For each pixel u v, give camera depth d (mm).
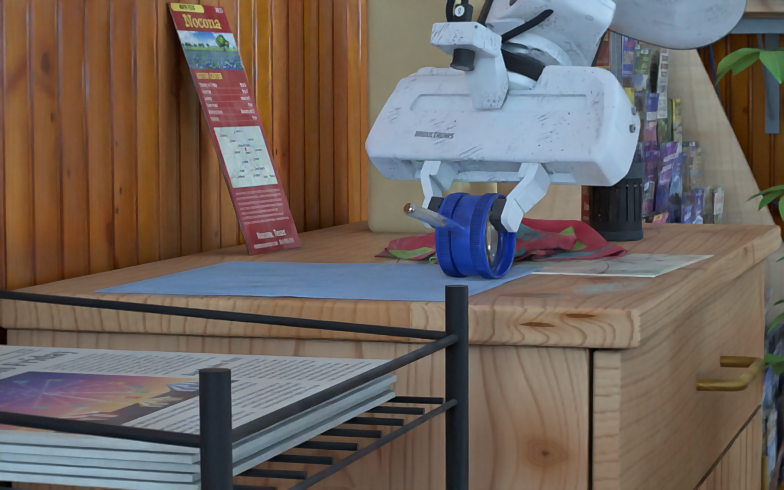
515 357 1245
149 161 1617
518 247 1548
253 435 921
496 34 1376
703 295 1470
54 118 1451
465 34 1357
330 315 1265
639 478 1303
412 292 1310
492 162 1411
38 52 1424
